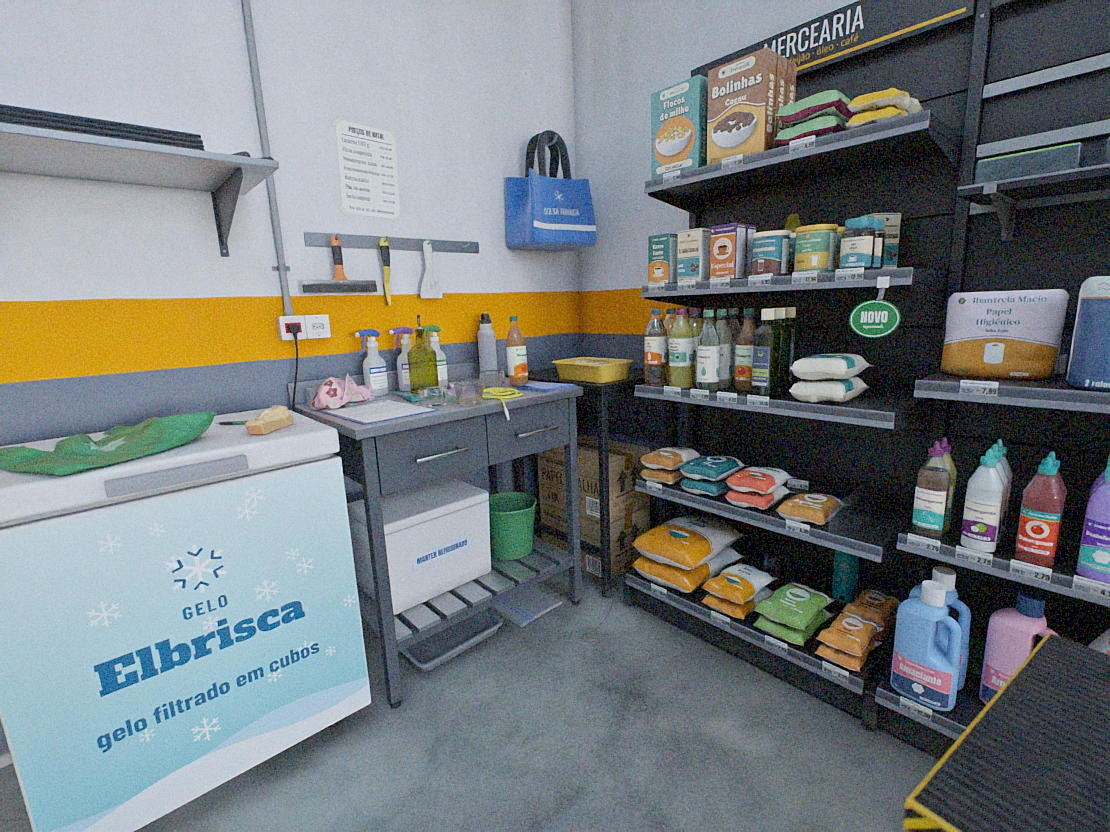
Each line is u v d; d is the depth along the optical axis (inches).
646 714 57.83
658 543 71.73
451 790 49.62
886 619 59.04
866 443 65.77
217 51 58.92
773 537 77.25
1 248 49.70
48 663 38.91
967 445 58.10
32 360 52.01
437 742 55.19
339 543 52.65
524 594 82.35
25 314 51.30
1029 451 54.28
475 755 53.40
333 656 53.65
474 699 61.06
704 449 83.70
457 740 55.34
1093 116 47.30
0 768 54.04
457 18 77.57
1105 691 25.81
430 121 76.69
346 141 69.21
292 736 51.81
